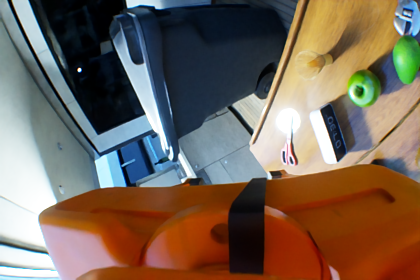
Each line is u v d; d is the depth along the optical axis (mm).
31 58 1121
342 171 82
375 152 308
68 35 2327
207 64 914
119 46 667
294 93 509
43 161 1108
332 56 344
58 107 1635
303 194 70
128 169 4742
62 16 2095
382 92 256
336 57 335
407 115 217
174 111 982
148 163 4781
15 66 932
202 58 875
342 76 339
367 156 333
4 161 651
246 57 1032
